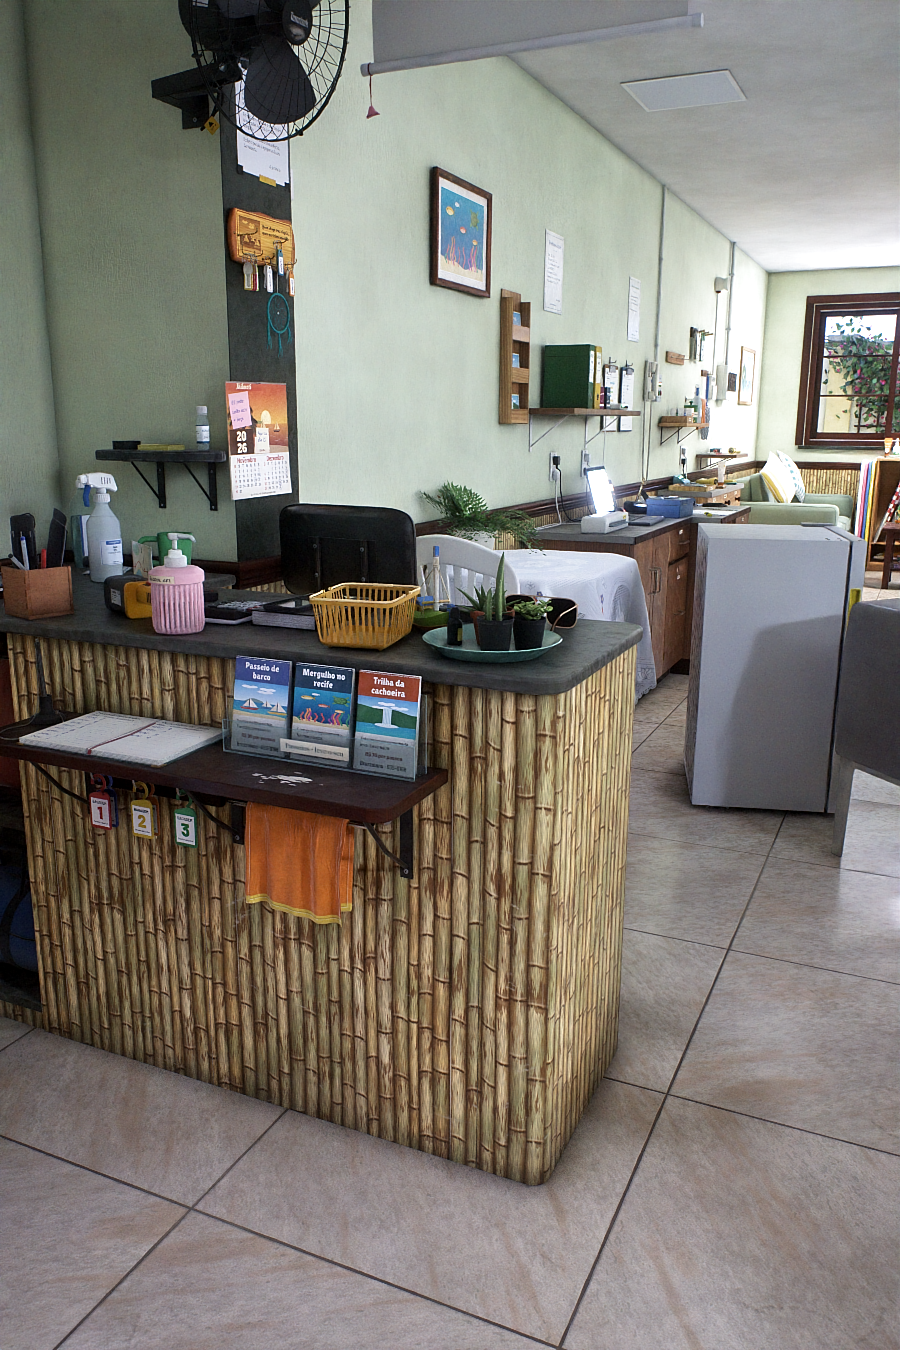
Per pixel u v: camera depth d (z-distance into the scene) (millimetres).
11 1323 1429
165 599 1738
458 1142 1733
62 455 2630
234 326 2369
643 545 4213
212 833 1815
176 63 2268
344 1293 1481
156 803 1804
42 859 2008
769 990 2278
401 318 3201
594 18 1997
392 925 1696
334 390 2898
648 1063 2017
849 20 3353
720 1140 1801
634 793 3483
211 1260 1538
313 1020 1809
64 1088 1931
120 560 2334
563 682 1484
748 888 2777
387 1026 1744
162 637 1744
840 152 4987
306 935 1776
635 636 1804
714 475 7731
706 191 5845
